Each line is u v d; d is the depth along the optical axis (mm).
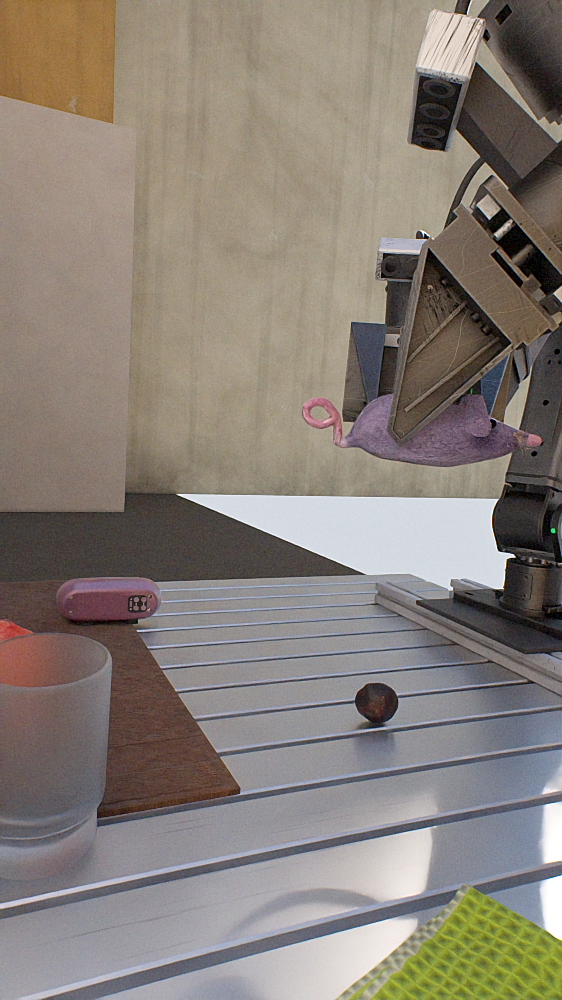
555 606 770
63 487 7027
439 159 10557
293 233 9730
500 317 317
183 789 441
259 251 9556
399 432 352
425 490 11175
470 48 303
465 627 785
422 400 348
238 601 932
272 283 9688
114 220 6933
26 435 6826
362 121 9964
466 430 355
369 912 349
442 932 329
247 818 420
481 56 10644
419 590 1069
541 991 299
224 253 9357
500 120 335
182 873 373
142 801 425
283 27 9338
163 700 578
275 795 459
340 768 488
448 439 354
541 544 747
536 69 318
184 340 9269
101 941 318
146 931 325
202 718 562
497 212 308
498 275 314
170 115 8867
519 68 324
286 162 9569
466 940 325
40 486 6935
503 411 477
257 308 9640
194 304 9269
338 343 10221
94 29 7906
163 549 5337
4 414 6723
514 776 494
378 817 430
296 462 10165
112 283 6993
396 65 10081
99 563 4690
